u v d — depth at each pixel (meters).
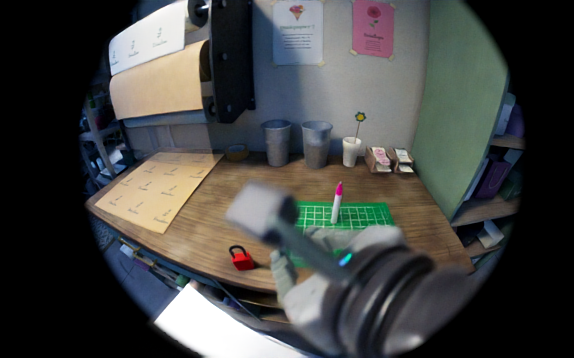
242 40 0.558
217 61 0.428
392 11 0.499
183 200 0.488
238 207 0.067
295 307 0.069
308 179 0.627
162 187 0.541
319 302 0.066
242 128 0.827
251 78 0.689
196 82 0.416
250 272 0.308
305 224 0.438
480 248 0.594
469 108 0.354
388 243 0.080
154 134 0.902
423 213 0.442
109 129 0.537
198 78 0.411
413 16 0.493
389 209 0.475
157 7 0.518
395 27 0.534
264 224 0.061
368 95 0.694
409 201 0.498
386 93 0.678
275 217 0.057
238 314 0.750
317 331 0.057
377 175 0.643
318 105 0.741
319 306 0.064
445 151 0.483
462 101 0.382
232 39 0.484
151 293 0.707
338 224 0.435
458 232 0.643
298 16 0.562
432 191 0.545
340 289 0.060
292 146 0.847
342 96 0.711
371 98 0.699
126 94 0.443
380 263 0.064
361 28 0.560
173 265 0.399
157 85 0.424
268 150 0.677
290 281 0.119
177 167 0.679
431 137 0.574
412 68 0.606
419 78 0.621
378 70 0.637
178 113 0.491
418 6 0.464
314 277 0.090
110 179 0.646
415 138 0.705
